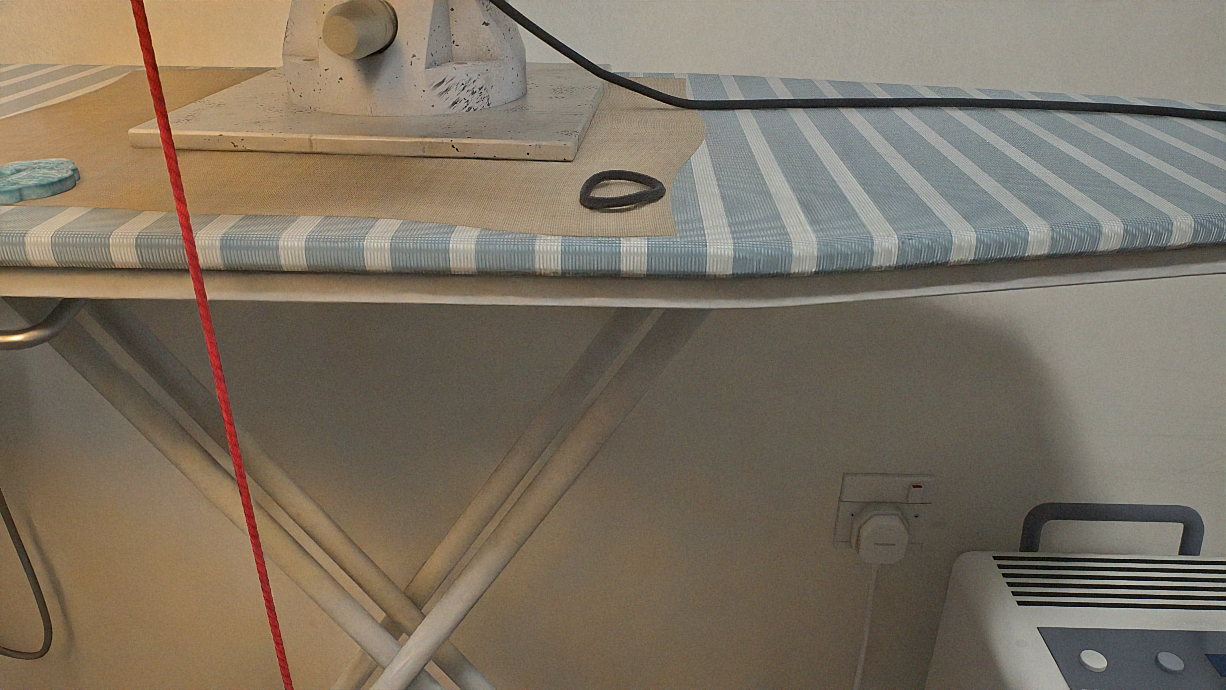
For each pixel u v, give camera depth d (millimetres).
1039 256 337
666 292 327
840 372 801
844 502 853
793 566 901
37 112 482
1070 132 467
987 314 772
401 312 785
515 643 956
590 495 868
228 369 814
